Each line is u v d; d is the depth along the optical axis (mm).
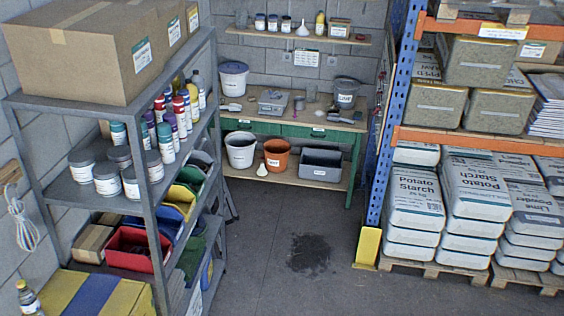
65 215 2055
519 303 3249
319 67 3933
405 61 2581
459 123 2885
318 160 4282
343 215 3977
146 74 1680
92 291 1931
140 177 1664
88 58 1480
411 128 2820
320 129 3622
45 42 1476
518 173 3551
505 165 3634
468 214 3026
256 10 3742
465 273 3312
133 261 2041
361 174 4504
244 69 3833
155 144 2147
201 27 2309
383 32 3668
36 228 1728
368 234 3317
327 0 3599
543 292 3287
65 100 1589
